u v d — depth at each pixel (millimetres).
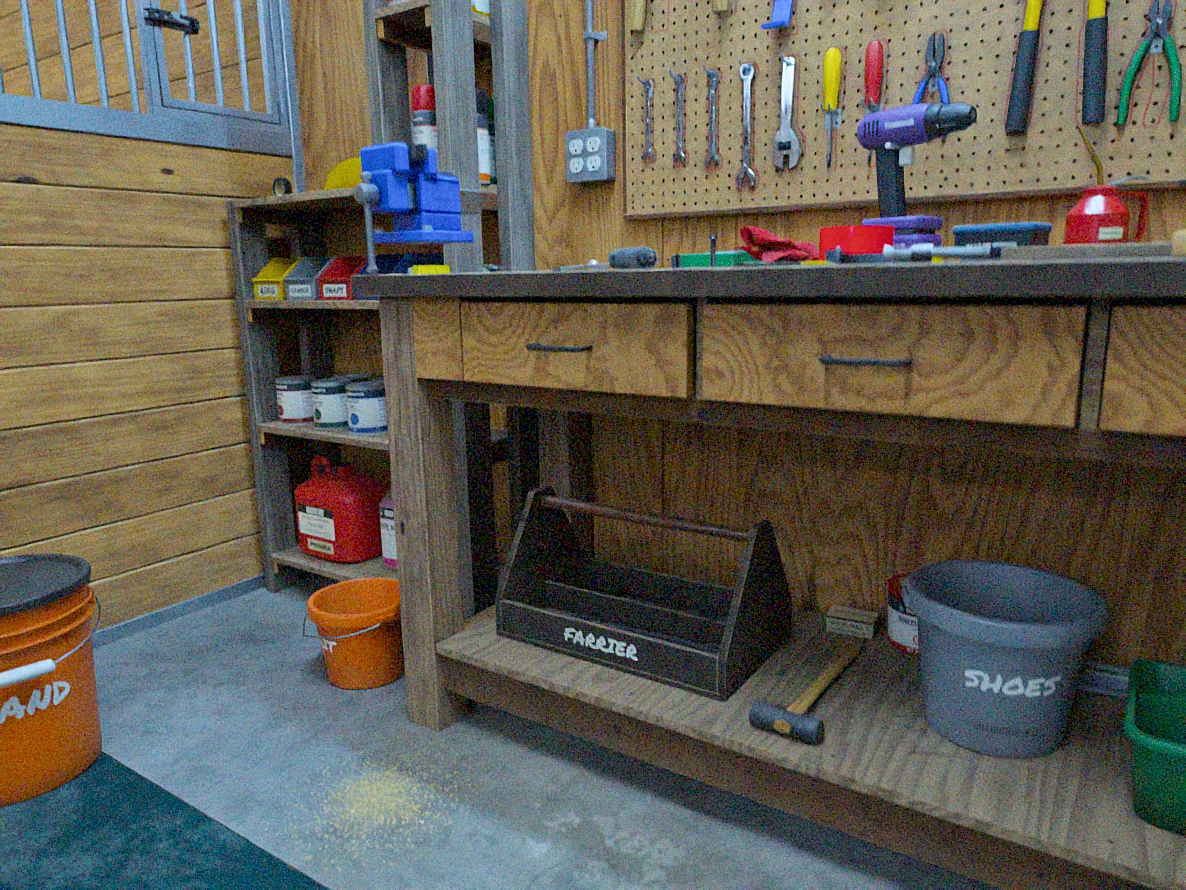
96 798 1471
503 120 1885
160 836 1367
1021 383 958
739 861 1284
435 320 1459
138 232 2067
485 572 1977
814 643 1596
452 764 1553
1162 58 1260
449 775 1518
